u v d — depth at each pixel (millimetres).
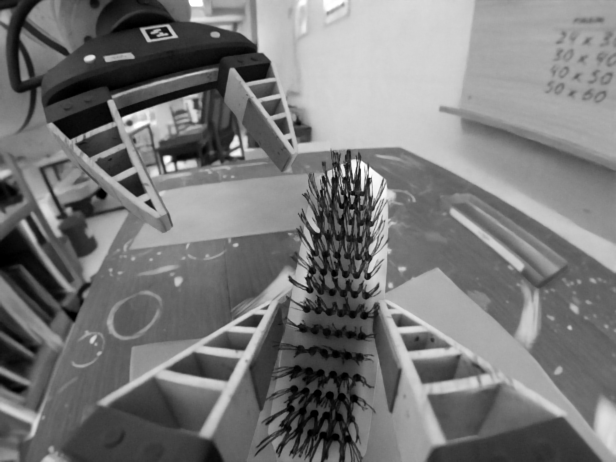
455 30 477
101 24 89
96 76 78
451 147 626
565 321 211
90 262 1550
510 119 417
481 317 232
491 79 428
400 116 802
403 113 783
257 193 488
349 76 1049
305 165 637
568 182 341
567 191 346
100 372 171
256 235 369
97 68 77
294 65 1717
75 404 141
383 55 782
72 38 91
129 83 95
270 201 458
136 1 90
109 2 87
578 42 238
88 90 81
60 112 69
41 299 960
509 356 188
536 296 250
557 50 275
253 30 3712
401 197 484
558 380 157
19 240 866
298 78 1726
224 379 64
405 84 728
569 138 309
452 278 289
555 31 265
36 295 894
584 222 322
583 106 269
